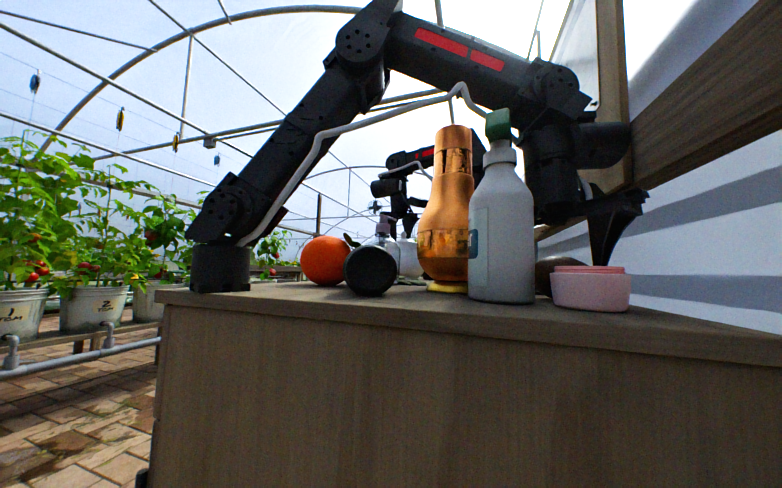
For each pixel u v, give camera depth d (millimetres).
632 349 156
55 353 2237
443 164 384
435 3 986
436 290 366
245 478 245
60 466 1007
